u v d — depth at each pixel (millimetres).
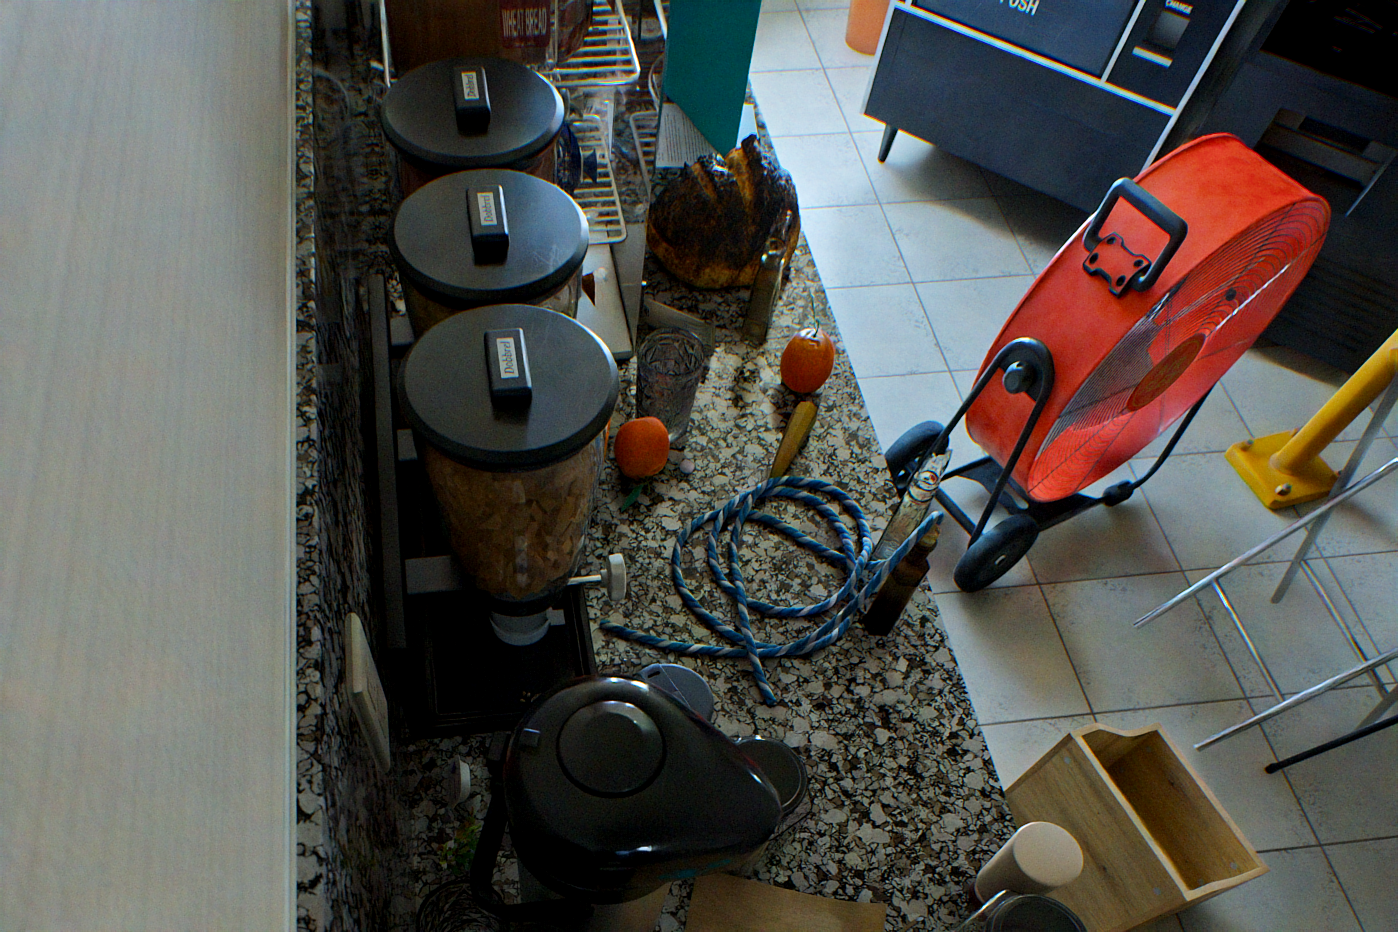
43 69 249
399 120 697
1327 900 1790
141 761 266
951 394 2355
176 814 289
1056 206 2682
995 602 2081
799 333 1018
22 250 225
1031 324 1688
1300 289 2267
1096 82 2211
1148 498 2216
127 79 317
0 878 186
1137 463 2263
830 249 2589
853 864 817
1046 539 2160
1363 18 1878
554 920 626
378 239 1166
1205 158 1534
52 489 228
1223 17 1996
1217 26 2012
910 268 2559
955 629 2048
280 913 402
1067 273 1621
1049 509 2145
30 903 197
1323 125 2174
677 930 789
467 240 641
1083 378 1639
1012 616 2065
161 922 268
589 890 531
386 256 1153
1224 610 2079
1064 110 2294
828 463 1016
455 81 698
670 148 1253
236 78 496
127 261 298
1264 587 2108
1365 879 1809
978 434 1957
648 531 973
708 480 1004
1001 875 729
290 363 553
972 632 2046
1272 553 2151
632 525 976
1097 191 2375
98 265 273
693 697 694
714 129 1234
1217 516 2196
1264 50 2002
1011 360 1731
